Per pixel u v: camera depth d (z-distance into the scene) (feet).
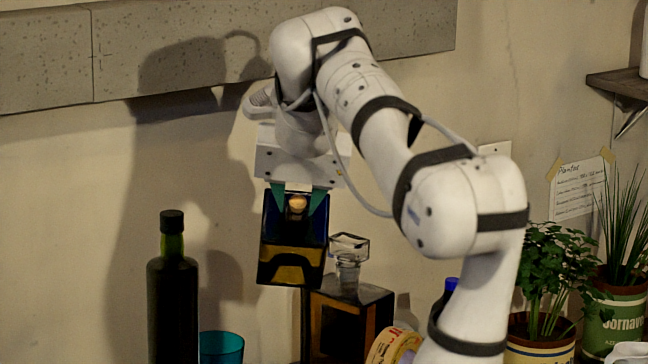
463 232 4.127
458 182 4.135
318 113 5.180
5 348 6.131
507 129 7.643
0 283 6.029
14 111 5.662
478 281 4.380
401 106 4.518
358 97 4.587
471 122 7.464
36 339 6.213
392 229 7.330
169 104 6.297
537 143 7.817
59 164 6.045
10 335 6.129
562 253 7.350
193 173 6.477
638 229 7.844
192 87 6.143
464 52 7.296
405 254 7.436
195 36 6.081
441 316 4.489
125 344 6.509
